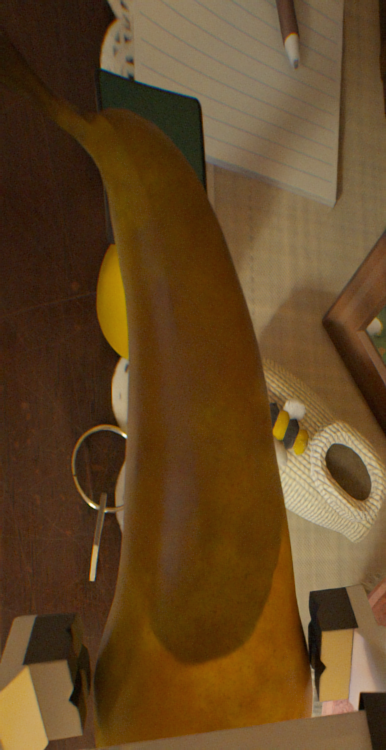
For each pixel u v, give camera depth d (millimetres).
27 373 292
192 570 113
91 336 305
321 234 354
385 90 367
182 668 119
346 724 99
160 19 314
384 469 322
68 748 298
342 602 140
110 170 95
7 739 116
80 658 136
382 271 304
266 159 336
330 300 356
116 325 276
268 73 337
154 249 98
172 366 103
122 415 309
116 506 307
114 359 309
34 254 294
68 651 122
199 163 207
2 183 289
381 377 345
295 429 296
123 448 310
